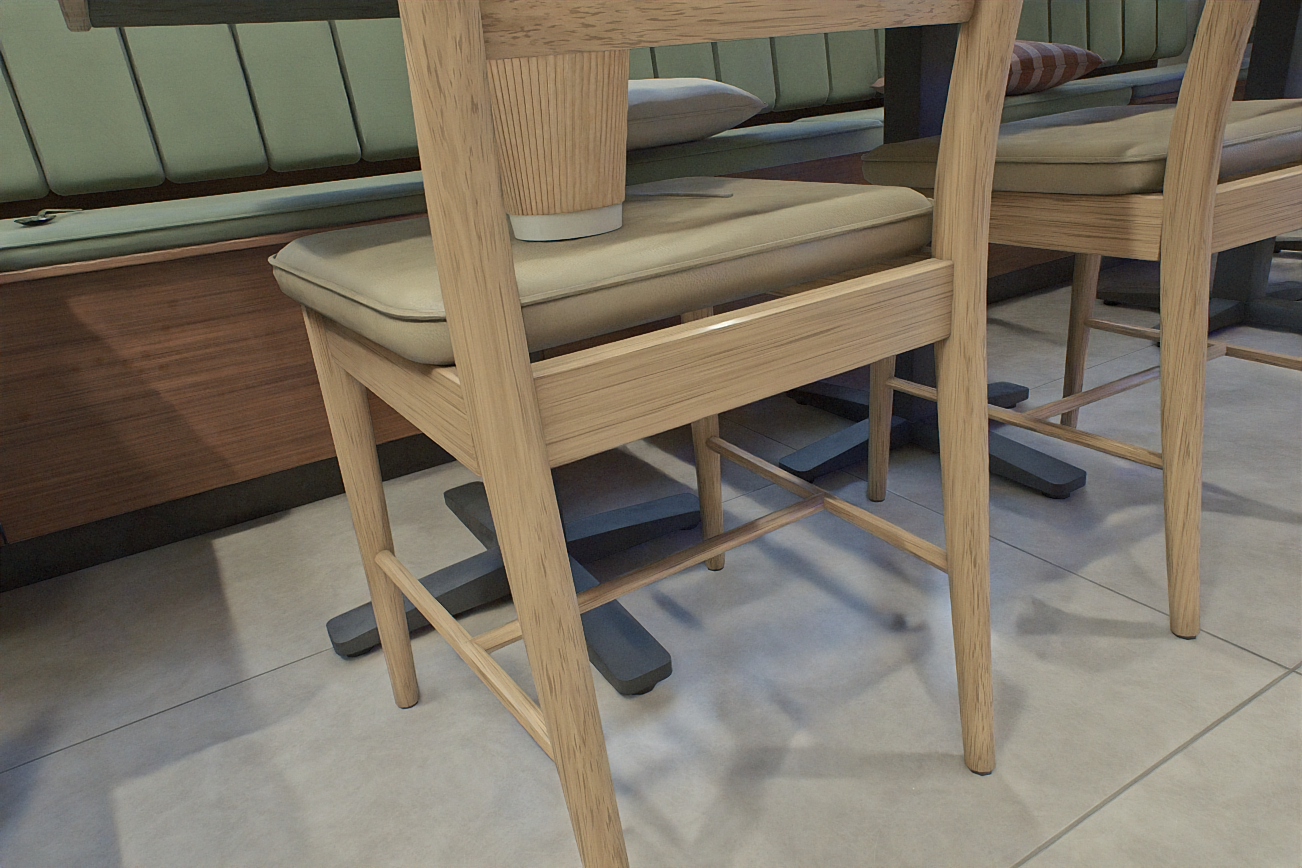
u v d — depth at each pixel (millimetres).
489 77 497
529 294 453
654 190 764
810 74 1878
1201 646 819
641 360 463
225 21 696
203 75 1321
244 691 893
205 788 768
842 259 564
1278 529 995
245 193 1318
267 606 1045
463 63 354
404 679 825
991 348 1699
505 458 425
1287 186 770
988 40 525
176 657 964
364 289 499
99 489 1126
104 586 1134
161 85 1301
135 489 1147
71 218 1117
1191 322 737
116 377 1101
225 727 842
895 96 1133
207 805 749
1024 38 2182
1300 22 1480
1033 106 1791
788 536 1081
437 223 386
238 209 1105
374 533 761
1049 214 820
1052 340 1709
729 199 622
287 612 1028
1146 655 813
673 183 794
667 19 398
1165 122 847
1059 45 1809
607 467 1335
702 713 792
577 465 1354
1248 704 745
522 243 540
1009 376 1543
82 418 1095
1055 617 878
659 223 561
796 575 995
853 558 1018
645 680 809
